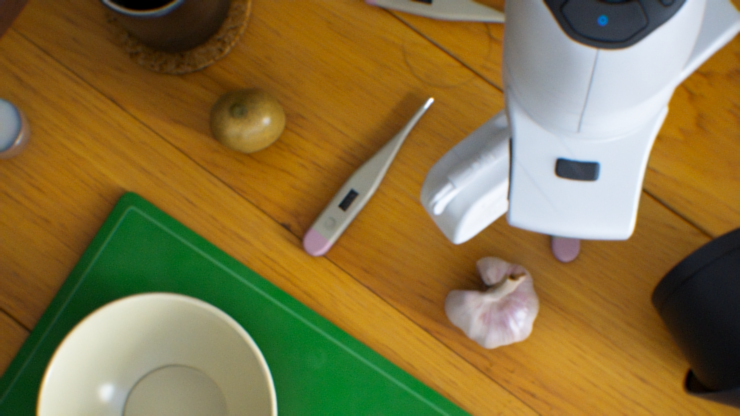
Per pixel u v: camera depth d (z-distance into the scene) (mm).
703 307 948
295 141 1074
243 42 1084
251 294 1060
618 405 1034
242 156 1076
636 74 694
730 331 937
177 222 1070
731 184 1040
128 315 1018
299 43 1080
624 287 1041
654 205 1044
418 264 1057
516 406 1041
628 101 729
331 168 1069
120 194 1083
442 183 856
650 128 793
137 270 1070
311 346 1052
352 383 1047
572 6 667
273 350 1055
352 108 1072
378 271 1059
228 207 1074
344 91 1073
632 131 793
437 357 1049
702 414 1028
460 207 867
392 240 1060
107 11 1090
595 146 796
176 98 1085
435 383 1048
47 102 1094
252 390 1024
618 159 796
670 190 1044
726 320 939
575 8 667
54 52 1097
